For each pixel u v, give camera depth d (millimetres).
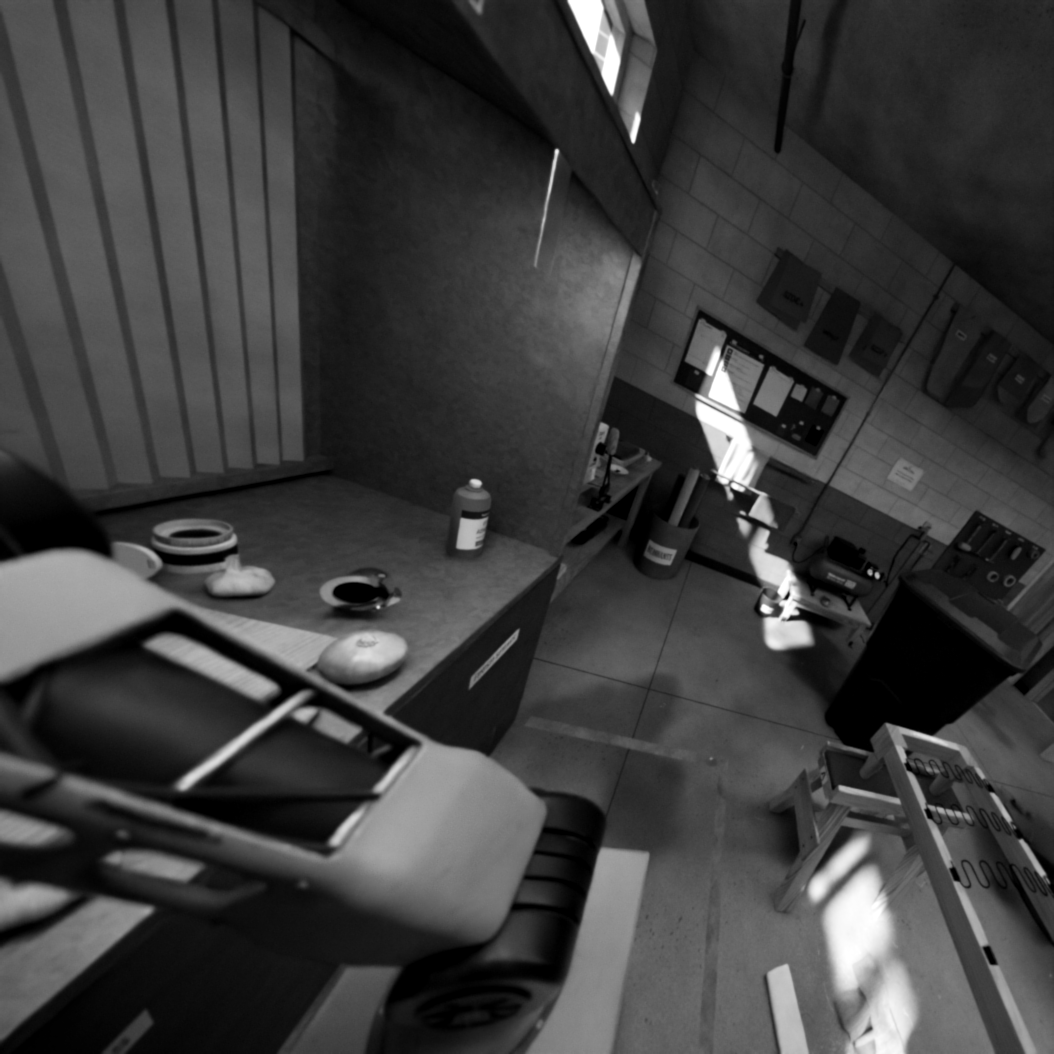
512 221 659
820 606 2814
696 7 1537
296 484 752
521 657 995
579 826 304
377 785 207
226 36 470
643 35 1450
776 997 992
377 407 771
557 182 451
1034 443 2839
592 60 373
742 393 2462
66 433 478
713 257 2122
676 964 969
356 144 598
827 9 1287
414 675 547
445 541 813
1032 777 2624
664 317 2232
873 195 2052
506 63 294
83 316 456
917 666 1608
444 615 655
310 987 622
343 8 536
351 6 524
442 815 217
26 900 264
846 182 2028
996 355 2467
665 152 1904
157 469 571
